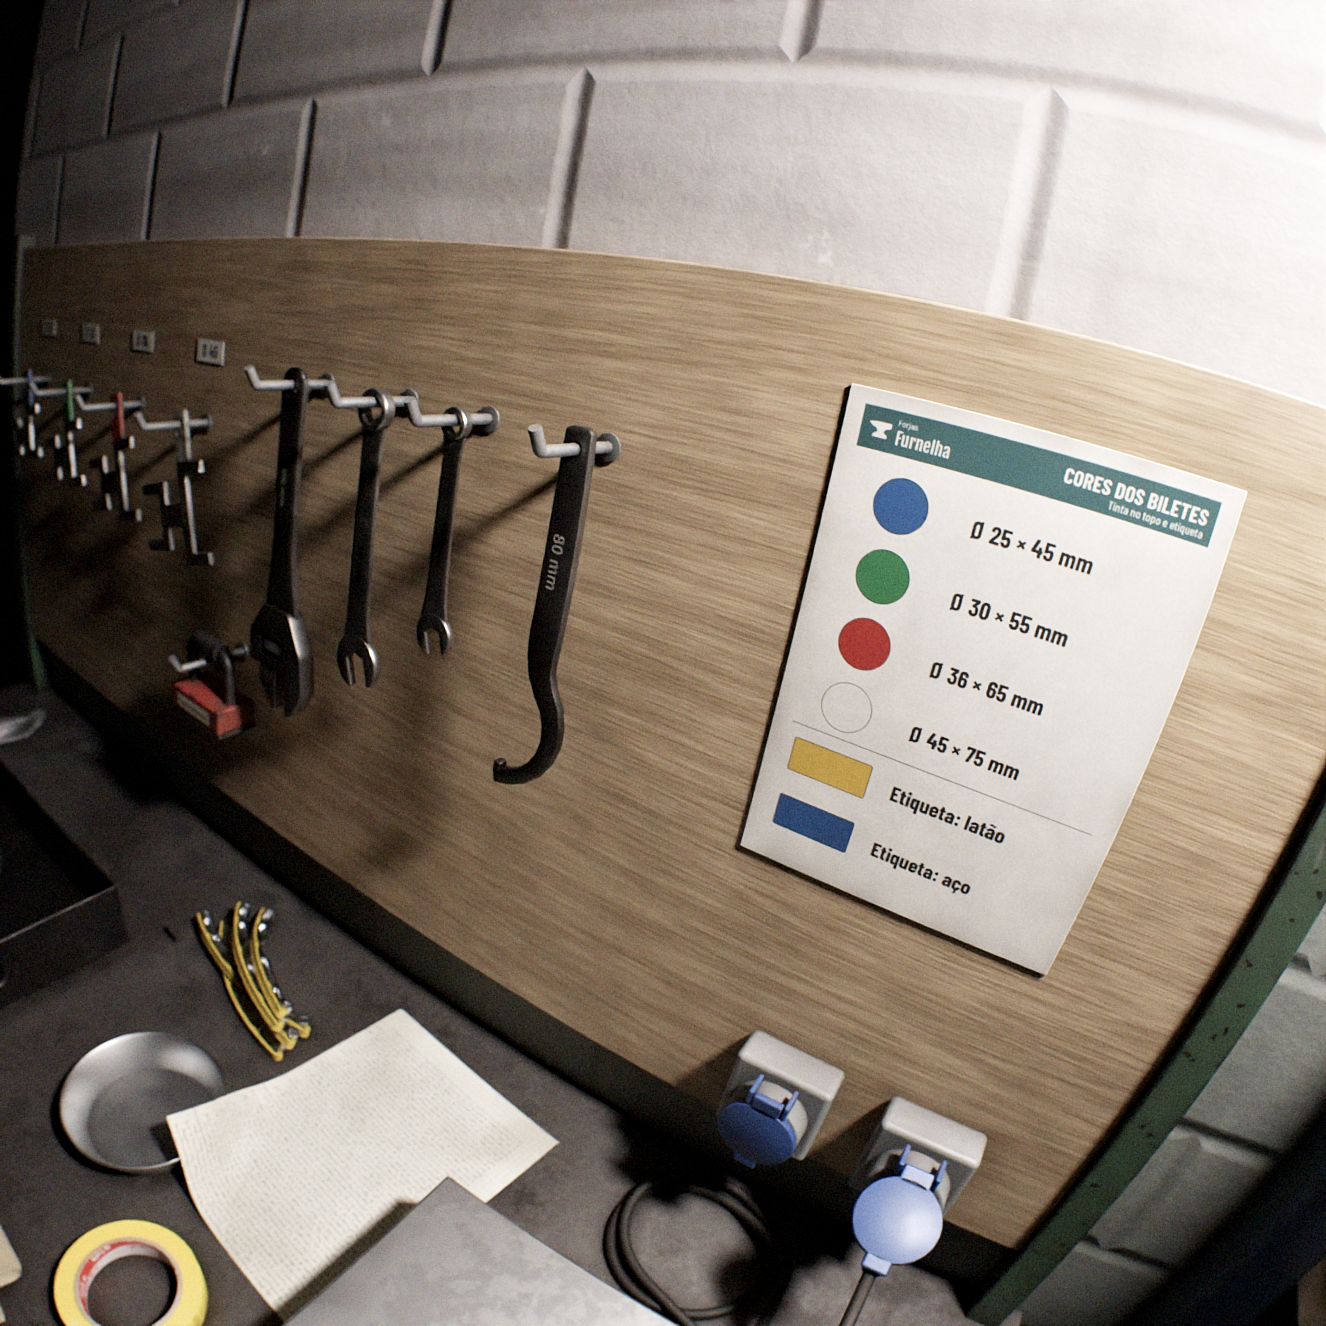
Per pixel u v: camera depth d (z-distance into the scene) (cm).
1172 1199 45.6
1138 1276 48.0
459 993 77.9
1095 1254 49.5
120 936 72.4
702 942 57.1
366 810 73.2
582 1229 58.0
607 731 56.6
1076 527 38.4
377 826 73.0
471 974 76.0
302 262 61.0
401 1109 65.5
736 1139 52.4
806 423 44.3
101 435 85.2
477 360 54.4
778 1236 59.7
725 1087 59.7
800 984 53.8
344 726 71.7
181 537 79.5
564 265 49.3
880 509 43.3
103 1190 49.7
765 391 45.0
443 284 54.3
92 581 94.4
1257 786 36.5
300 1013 73.0
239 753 83.1
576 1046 71.1
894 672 45.2
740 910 54.7
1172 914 40.1
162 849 89.7
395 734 68.2
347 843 76.3
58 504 96.0
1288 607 34.0
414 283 55.6
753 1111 50.9
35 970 63.6
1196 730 37.6
